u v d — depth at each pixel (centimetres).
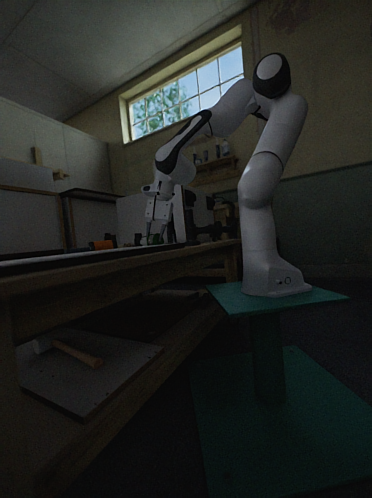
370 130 204.0
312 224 234.4
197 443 59.2
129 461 56.1
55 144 296.7
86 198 128.3
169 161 71.8
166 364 69.3
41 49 273.0
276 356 67.2
